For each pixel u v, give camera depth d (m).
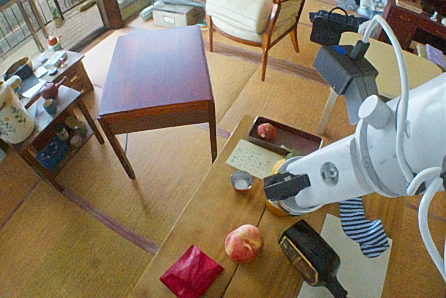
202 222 0.691
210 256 0.636
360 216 0.670
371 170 0.181
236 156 0.810
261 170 0.778
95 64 2.350
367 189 0.182
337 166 0.196
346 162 0.188
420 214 0.108
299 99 1.974
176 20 2.586
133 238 1.362
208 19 2.089
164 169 1.625
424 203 0.106
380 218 0.674
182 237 0.667
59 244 1.330
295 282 0.590
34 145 1.547
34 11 1.862
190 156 1.679
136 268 1.267
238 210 0.709
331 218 0.684
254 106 1.932
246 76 2.144
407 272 1.183
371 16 2.768
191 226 0.685
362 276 0.584
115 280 1.226
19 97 1.586
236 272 0.611
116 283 1.217
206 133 1.787
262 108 1.918
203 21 2.615
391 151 0.153
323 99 1.974
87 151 1.722
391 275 0.577
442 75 0.125
